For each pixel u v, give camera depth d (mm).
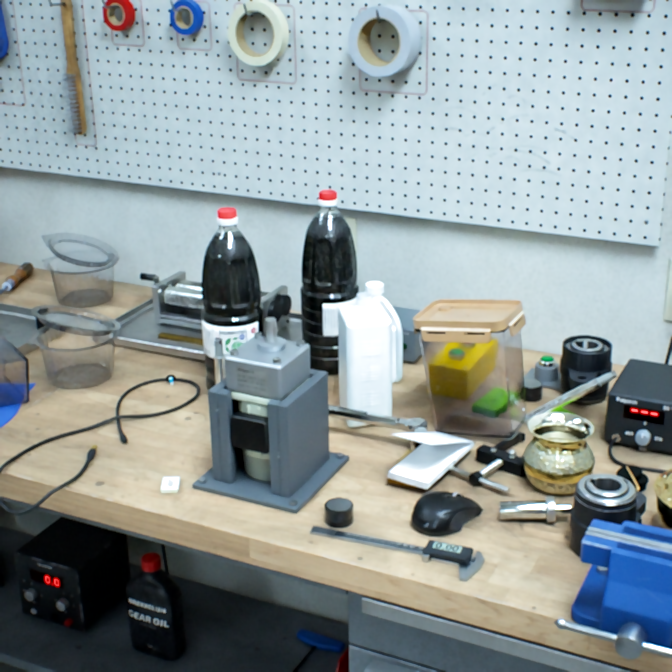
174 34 2157
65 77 2305
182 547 1657
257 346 1601
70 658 2375
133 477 1667
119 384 1968
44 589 2438
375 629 1543
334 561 1467
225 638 2427
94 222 2438
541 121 1904
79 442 1772
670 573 1221
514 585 1405
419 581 1418
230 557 1546
